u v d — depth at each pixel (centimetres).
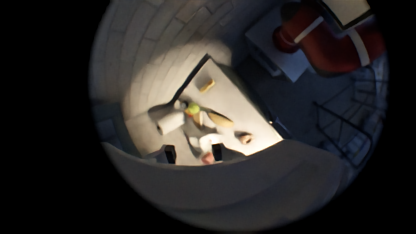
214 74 51.2
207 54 56.1
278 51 52.6
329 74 18.3
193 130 57.9
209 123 54.1
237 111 49.7
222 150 7.8
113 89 10.9
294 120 126.2
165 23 19.4
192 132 58.3
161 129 36.2
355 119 83.5
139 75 23.0
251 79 137.5
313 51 19.2
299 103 123.6
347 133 90.2
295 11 17.1
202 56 53.6
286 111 128.7
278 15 50.3
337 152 59.6
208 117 53.9
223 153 7.7
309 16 15.2
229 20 42.5
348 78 94.3
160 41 23.0
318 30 15.2
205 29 36.7
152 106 44.6
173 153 5.8
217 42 53.0
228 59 90.9
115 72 10.4
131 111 26.2
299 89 122.8
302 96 122.1
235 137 51.0
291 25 20.4
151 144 30.5
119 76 12.9
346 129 92.8
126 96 19.7
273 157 5.2
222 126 48.0
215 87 51.5
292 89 125.3
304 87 120.8
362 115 72.1
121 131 8.2
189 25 28.2
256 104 71.7
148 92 34.0
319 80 113.8
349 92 94.1
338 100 103.6
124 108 19.9
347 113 95.0
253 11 47.7
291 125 127.5
